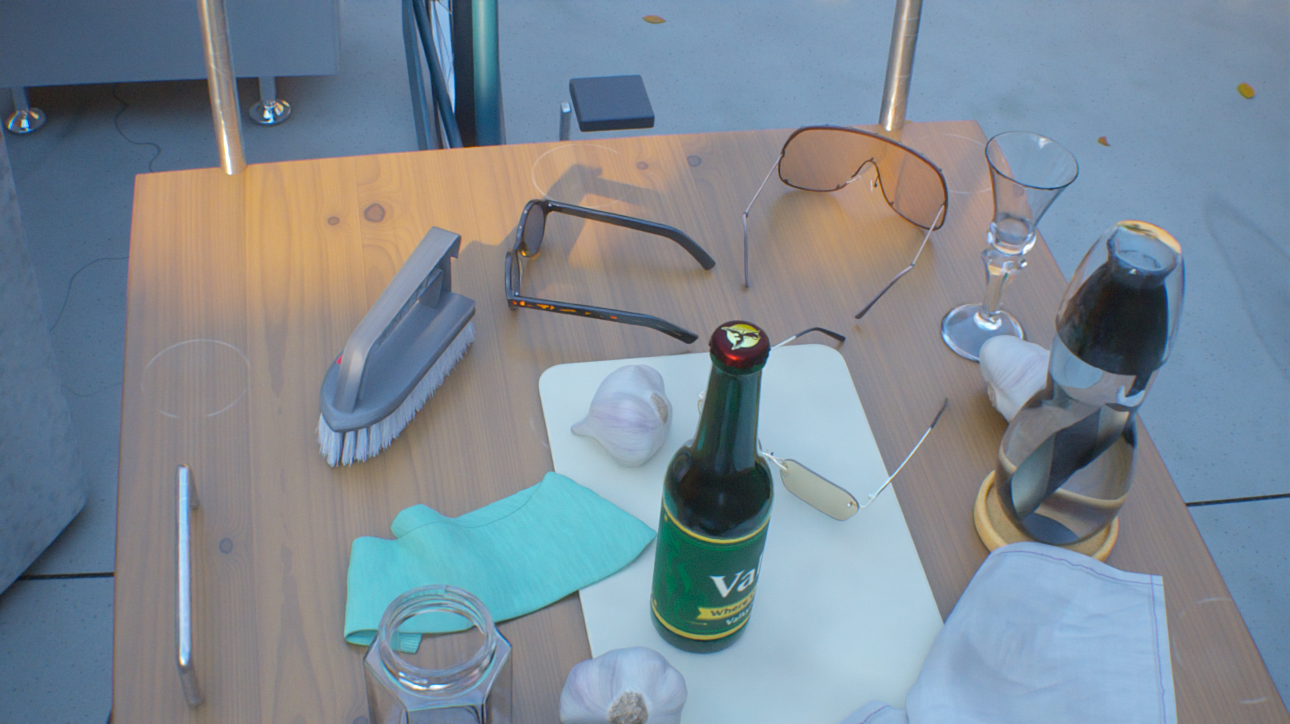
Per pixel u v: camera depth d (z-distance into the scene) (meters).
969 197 1.273
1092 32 2.989
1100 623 0.972
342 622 0.939
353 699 0.901
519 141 2.603
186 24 2.411
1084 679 0.937
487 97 1.917
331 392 1.021
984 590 0.965
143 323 1.107
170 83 2.669
